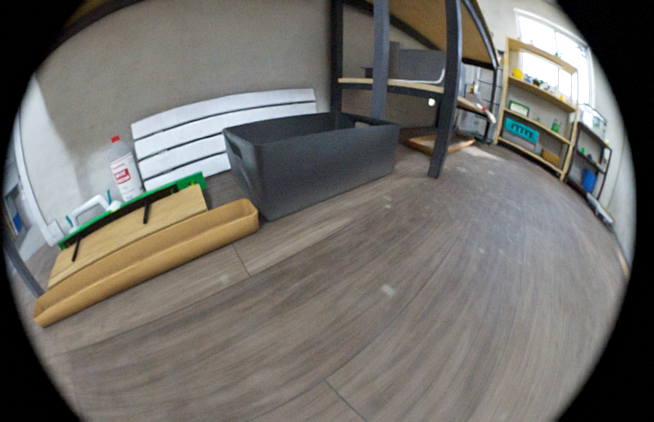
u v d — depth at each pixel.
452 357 0.158
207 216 0.339
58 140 0.168
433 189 0.508
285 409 0.128
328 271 0.287
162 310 0.205
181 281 0.254
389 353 0.180
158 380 0.118
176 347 0.165
